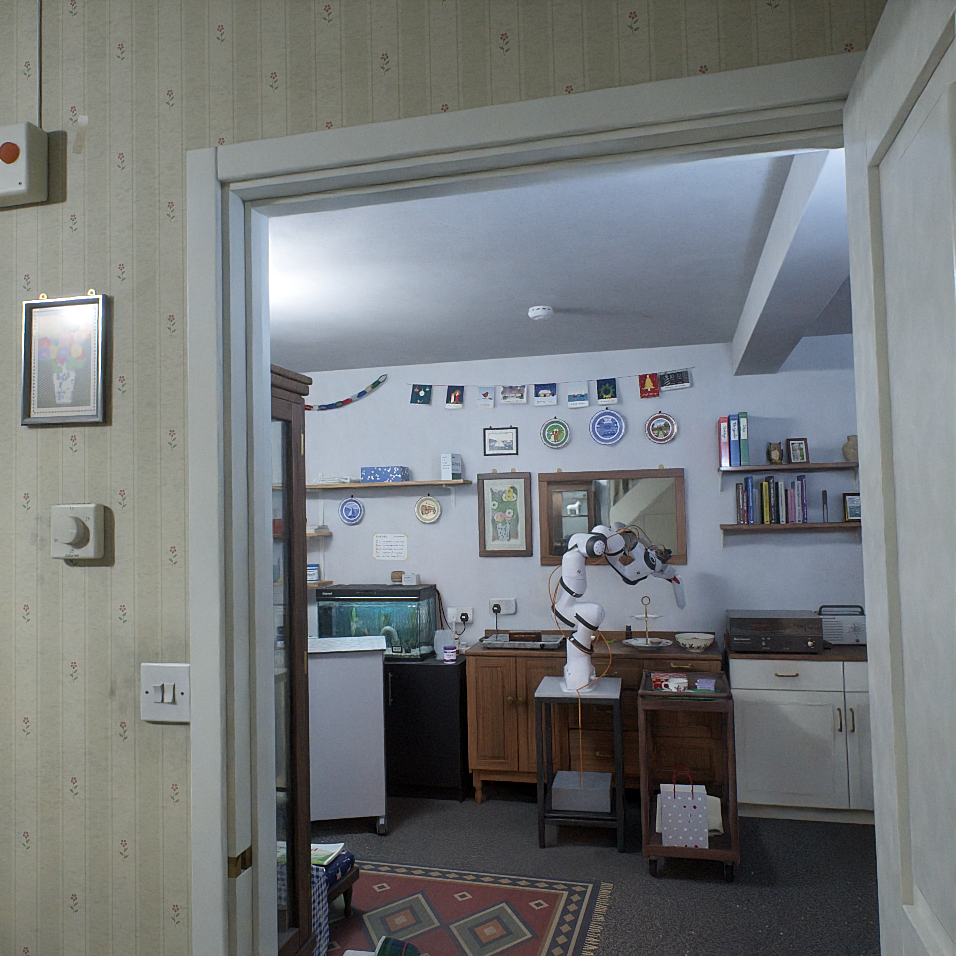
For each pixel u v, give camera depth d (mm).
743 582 4289
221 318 1203
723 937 2827
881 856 935
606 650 4084
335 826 3932
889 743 881
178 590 1208
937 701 723
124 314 1249
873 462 908
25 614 1272
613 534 3840
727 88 1030
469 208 2361
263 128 1204
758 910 3011
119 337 1250
